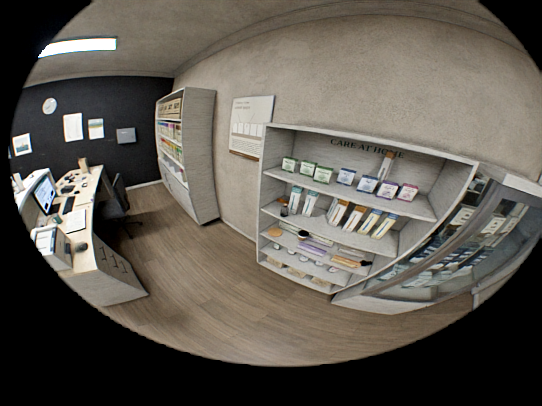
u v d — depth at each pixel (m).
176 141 1.316
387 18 0.331
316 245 0.773
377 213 0.532
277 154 0.755
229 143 1.197
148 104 1.809
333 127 0.717
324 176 0.598
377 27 0.399
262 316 0.401
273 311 0.475
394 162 0.568
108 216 0.733
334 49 0.584
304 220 0.704
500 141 0.218
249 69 0.935
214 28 0.708
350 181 0.586
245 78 0.974
